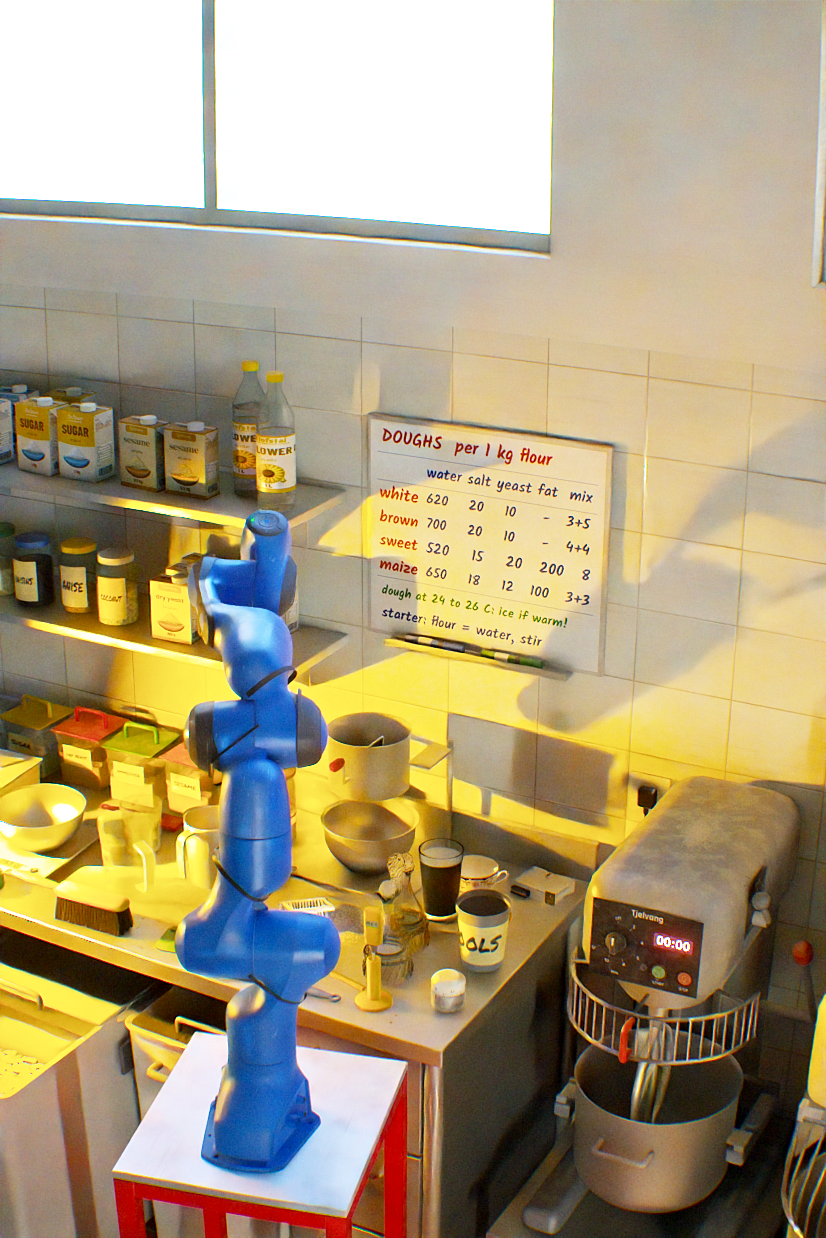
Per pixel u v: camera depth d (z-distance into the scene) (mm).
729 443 3207
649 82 3056
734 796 3276
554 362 3323
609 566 3404
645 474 3307
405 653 3690
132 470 3634
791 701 3308
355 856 3585
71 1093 3432
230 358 3667
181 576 3651
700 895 2946
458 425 3449
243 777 2646
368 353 3508
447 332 3410
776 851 3158
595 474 3338
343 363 3542
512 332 3345
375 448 3550
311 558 3728
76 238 3759
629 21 3035
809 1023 3339
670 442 3263
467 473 3469
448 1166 3329
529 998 3550
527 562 3467
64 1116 3424
